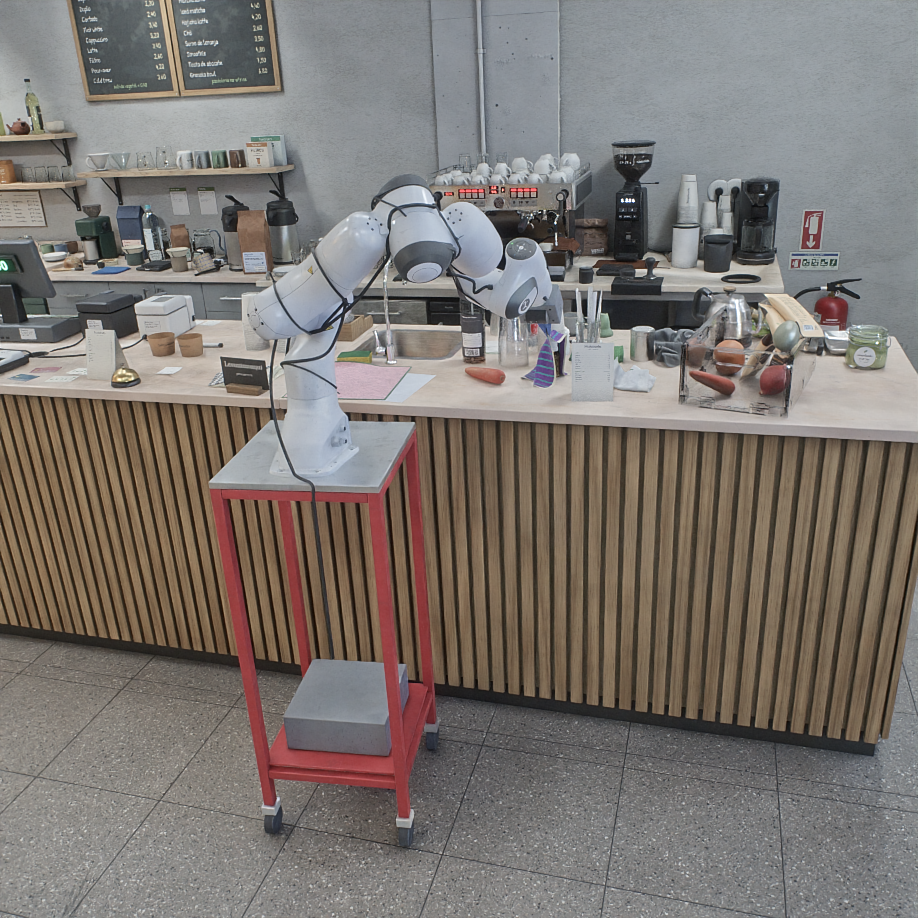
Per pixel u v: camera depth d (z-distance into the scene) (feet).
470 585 8.295
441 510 8.006
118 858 7.305
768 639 7.617
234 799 7.853
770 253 13.120
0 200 17.638
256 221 14.528
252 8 14.827
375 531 6.151
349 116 15.121
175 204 16.644
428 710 7.904
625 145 13.360
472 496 7.862
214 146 15.994
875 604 7.229
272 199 16.087
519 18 13.764
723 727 8.270
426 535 8.155
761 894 6.691
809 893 6.679
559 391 7.695
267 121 15.546
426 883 6.930
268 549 8.722
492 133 14.542
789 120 13.343
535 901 6.730
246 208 14.834
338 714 7.230
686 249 13.117
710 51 13.273
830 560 7.241
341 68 14.845
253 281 14.631
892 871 6.824
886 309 13.999
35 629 10.319
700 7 13.086
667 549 7.545
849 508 6.978
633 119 13.926
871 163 13.269
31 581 9.805
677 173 14.058
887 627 7.278
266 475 6.273
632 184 13.746
